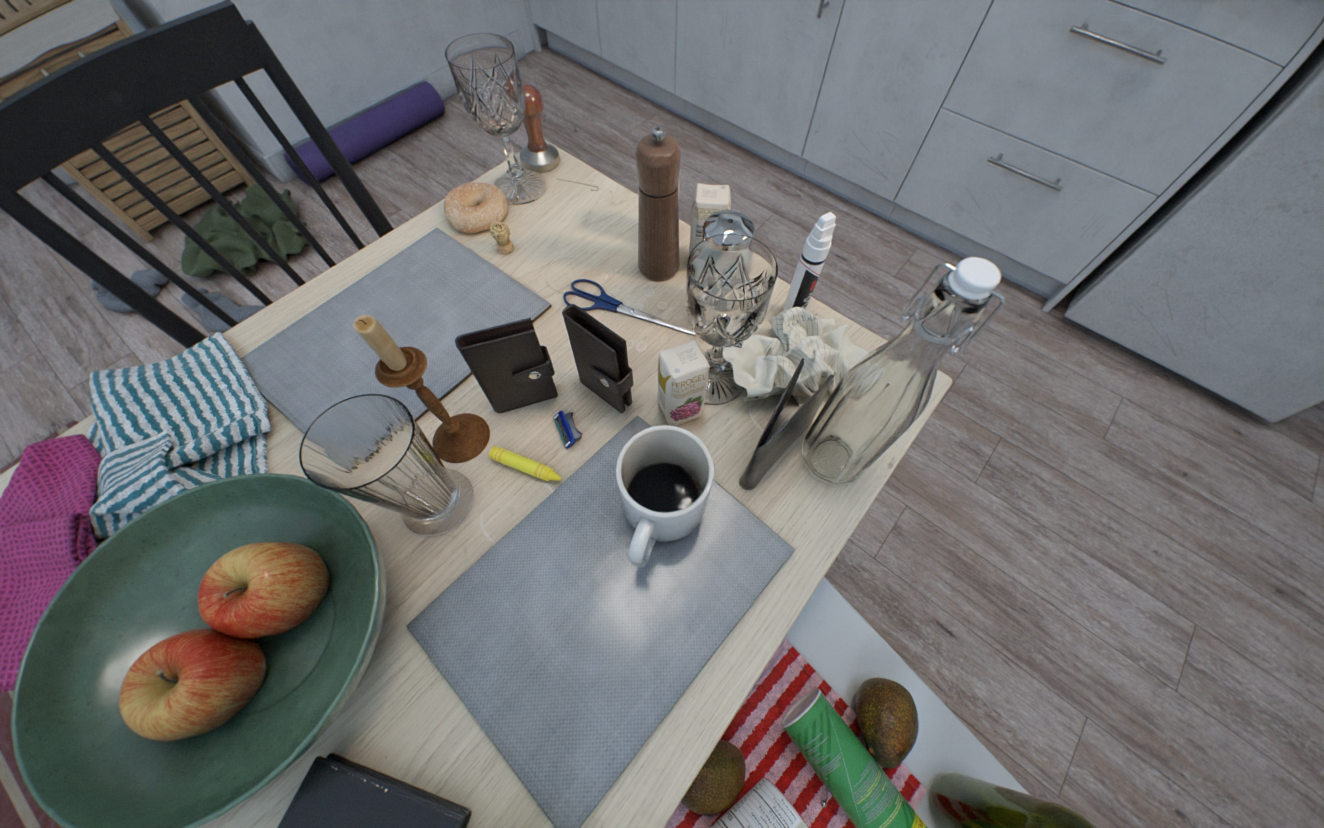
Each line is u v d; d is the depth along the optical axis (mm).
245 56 711
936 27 1264
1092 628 1129
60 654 375
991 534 1228
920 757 630
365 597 421
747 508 486
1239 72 985
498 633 425
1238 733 1035
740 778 575
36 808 952
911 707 596
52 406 1375
